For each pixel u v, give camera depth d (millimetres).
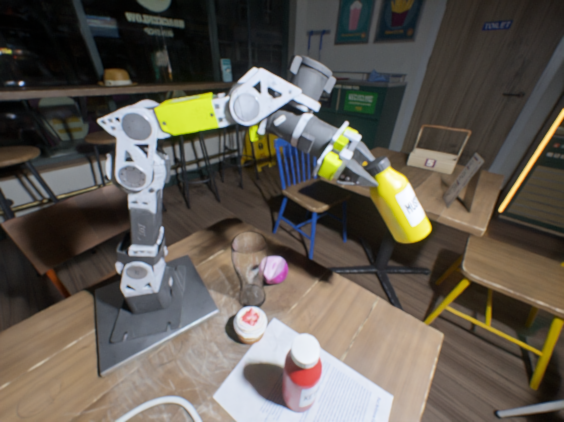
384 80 2601
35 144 3950
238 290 582
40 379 415
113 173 349
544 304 925
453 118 2581
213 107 328
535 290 979
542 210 1973
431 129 2755
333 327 505
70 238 866
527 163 1941
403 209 362
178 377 420
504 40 2132
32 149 1424
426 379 425
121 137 316
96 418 371
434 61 2507
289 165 3369
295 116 364
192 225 2082
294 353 319
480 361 1164
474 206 960
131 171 341
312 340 334
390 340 484
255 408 384
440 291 1519
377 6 2659
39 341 470
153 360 443
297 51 3375
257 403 390
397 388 412
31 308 1365
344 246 1878
